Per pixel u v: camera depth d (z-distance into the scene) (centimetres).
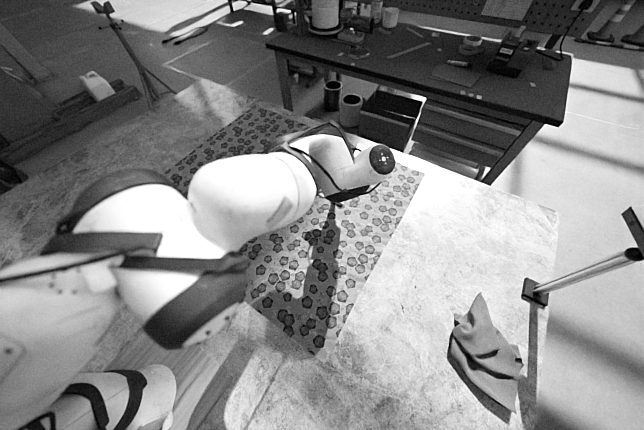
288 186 29.8
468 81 112.2
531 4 122.5
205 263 23.0
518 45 108.4
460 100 109.3
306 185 33.5
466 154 129.0
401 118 172.3
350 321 64.9
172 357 60.8
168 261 22.3
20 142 207.9
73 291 19.9
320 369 59.0
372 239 78.7
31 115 211.6
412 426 52.5
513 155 116.2
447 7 140.9
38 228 86.0
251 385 57.7
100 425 38.1
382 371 58.3
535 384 55.9
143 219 23.5
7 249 81.5
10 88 196.1
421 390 56.0
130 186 24.9
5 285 18.0
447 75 116.0
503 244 76.2
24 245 82.1
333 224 82.5
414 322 64.2
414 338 62.1
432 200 86.9
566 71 115.3
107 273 22.0
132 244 21.8
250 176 25.8
